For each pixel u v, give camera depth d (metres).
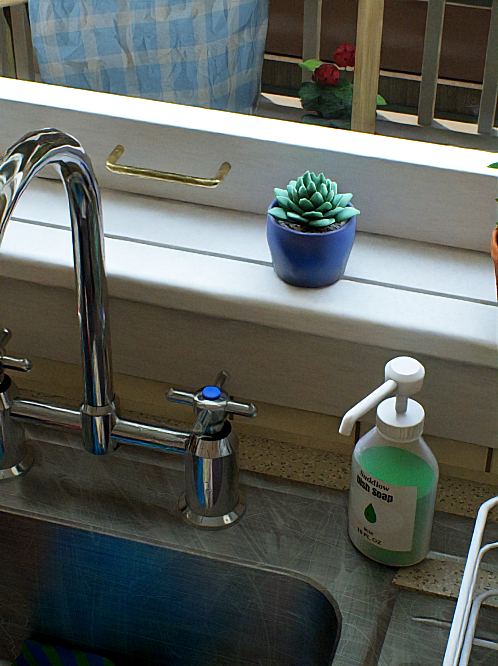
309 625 1.076
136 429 1.080
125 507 1.114
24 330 1.183
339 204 1.049
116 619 1.142
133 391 1.204
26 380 1.232
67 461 1.155
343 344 1.094
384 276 1.077
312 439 1.175
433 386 1.093
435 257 1.098
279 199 1.041
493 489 1.138
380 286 1.070
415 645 1.015
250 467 1.155
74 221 0.973
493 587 1.054
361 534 1.062
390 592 1.050
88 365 1.049
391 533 1.042
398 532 1.040
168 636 1.135
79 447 1.168
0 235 0.818
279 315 1.055
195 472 1.070
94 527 1.097
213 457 1.056
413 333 1.030
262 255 1.098
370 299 1.053
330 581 1.054
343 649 1.003
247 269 1.083
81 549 1.111
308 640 1.084
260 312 1.058
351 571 1.062
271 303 1.053
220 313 1.070
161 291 1.074
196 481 1.075
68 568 1.127
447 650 0.870
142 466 1.151
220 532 1.093
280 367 1.126
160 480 1.139
